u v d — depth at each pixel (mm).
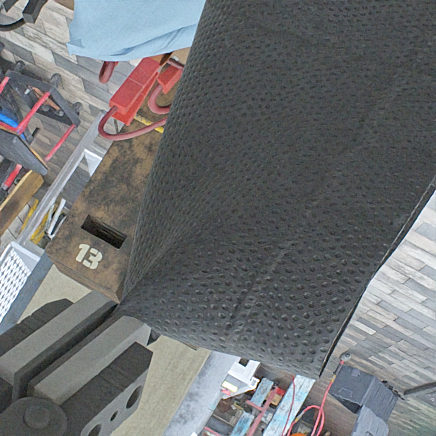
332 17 201
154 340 199
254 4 207
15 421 145
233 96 200
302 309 163
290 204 174
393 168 173
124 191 1943
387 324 4740
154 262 181
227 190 184
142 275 180
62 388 157
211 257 173
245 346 170
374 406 6349
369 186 172
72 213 1931
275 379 9532
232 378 3722
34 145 5395
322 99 191
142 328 181
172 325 177
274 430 5801
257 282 168
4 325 2093
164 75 898
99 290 2009
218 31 210
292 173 179
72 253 1909
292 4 204
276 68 199
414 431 7826
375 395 6338
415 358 5123
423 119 179
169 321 176
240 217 176
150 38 556
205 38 213
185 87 210
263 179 181
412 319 4379
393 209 167
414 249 3436
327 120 186
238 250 172
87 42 556
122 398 169
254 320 167
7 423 144
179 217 190
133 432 2026
